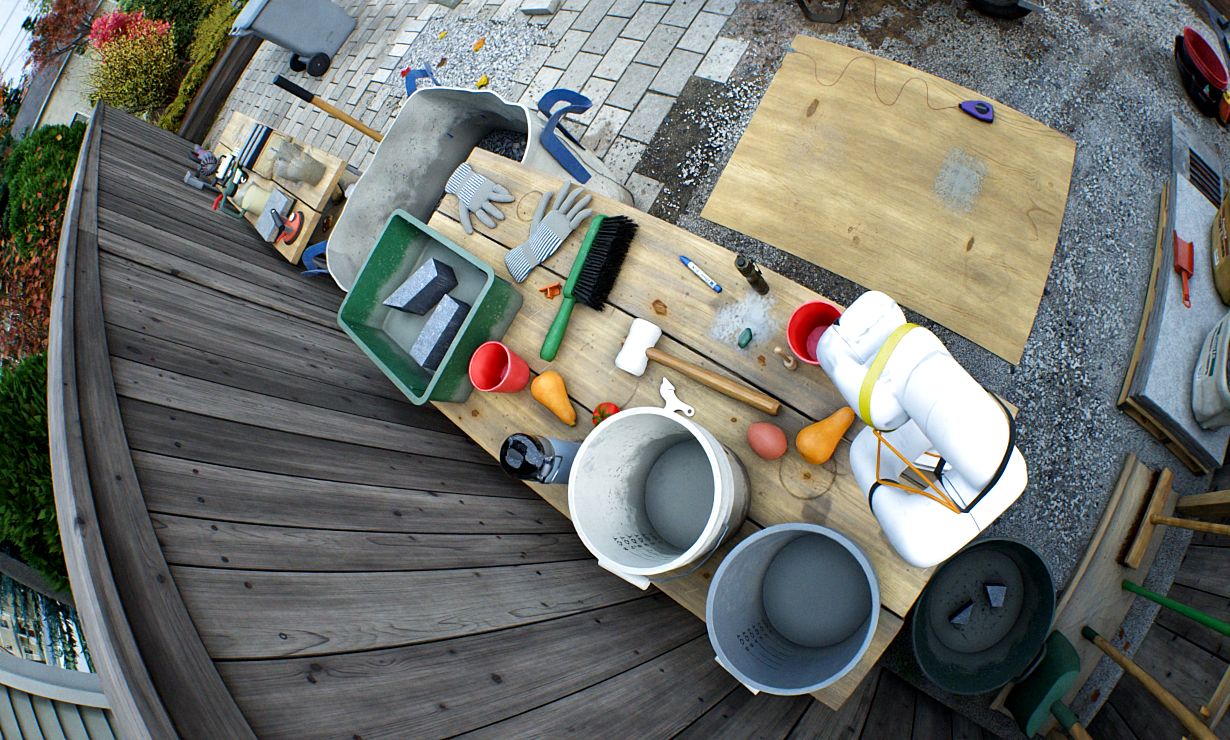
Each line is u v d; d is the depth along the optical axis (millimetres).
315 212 2247
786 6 2149
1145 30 1237
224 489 720
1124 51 1349
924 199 1788
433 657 687
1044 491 1466
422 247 1605
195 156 2802
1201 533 987
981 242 1676
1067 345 1495
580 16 2669
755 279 1096
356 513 915
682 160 2249
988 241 1664
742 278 1193
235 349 1192
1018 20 1640
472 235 1547
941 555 570
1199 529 792
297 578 662
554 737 654
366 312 1578
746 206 2084
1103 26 1403
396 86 3256
